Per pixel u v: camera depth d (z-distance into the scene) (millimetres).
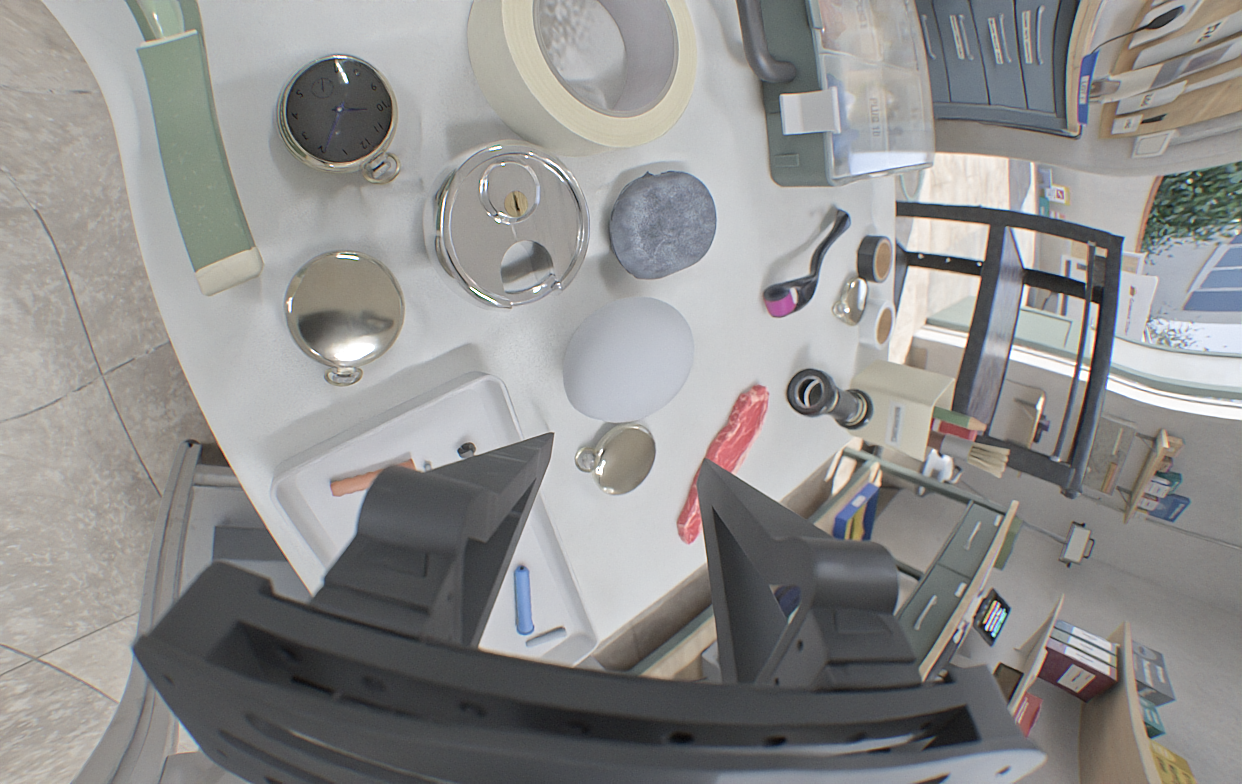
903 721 60
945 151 1916
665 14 208
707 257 320
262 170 162
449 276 199
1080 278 3836
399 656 61
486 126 212
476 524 89
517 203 205
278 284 178
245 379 179
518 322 250
